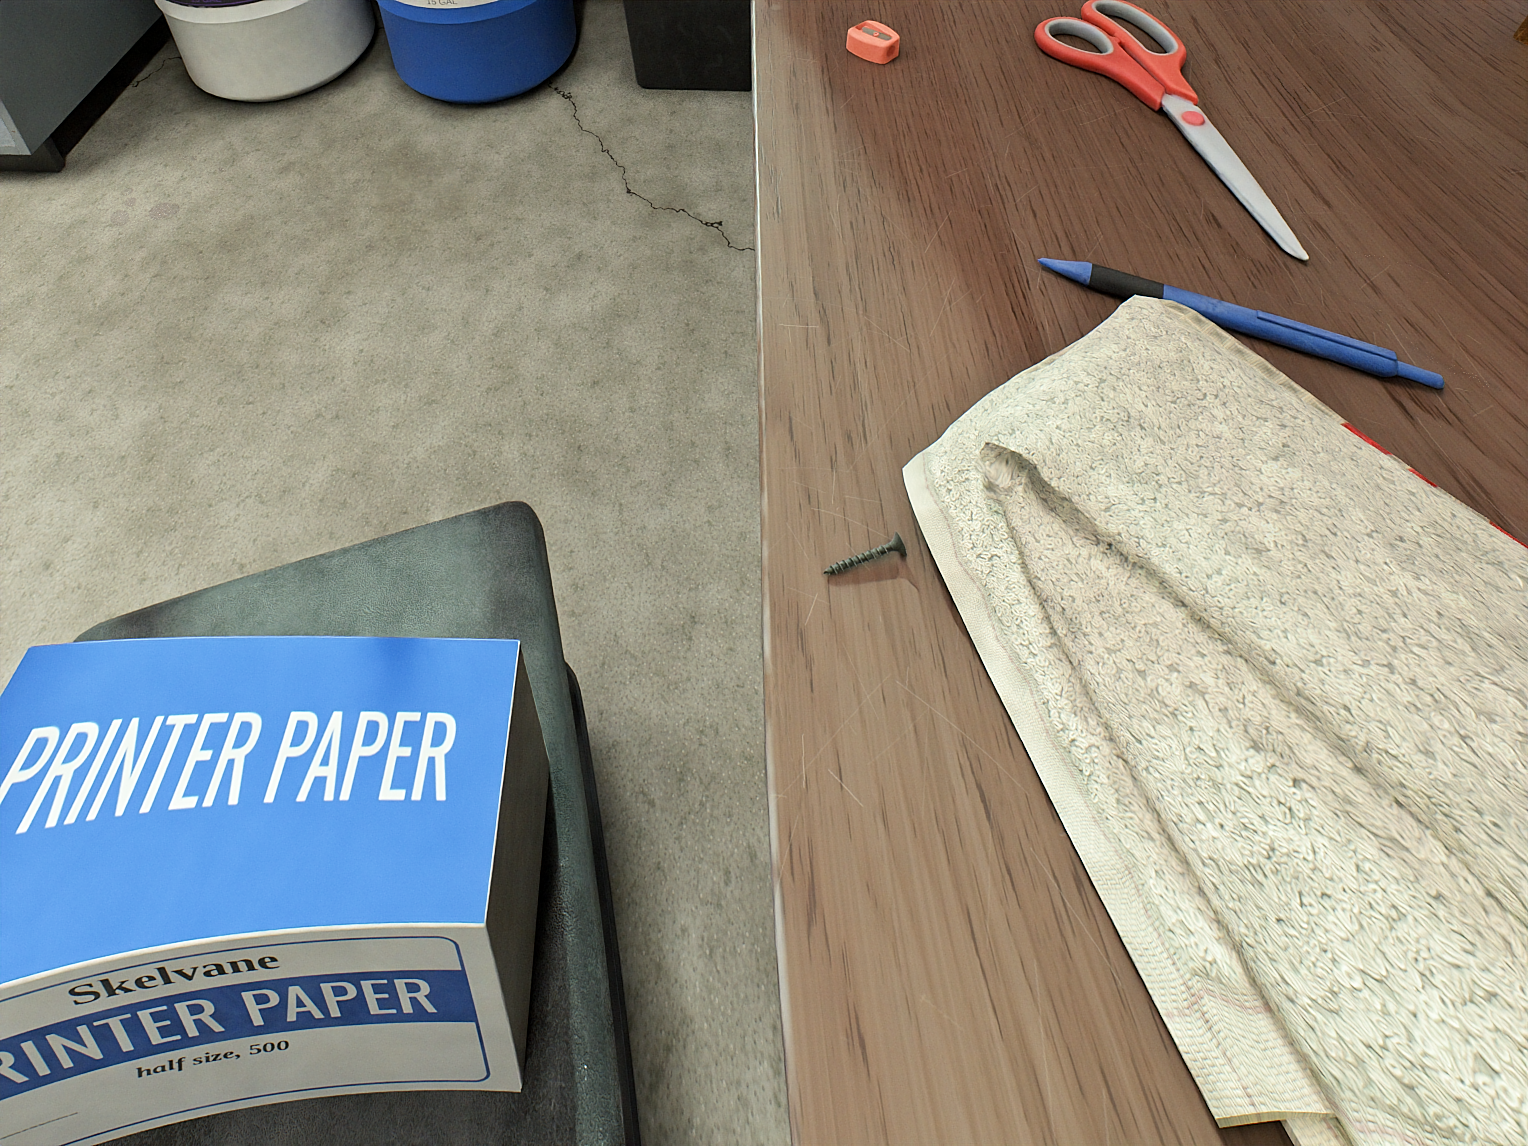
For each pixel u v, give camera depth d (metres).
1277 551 0.304
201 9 1.724
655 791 0.924
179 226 1.605
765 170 0.533
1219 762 0.287
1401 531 0.316
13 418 1.326
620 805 0.918
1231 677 0.295
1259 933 0.272
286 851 0.473
